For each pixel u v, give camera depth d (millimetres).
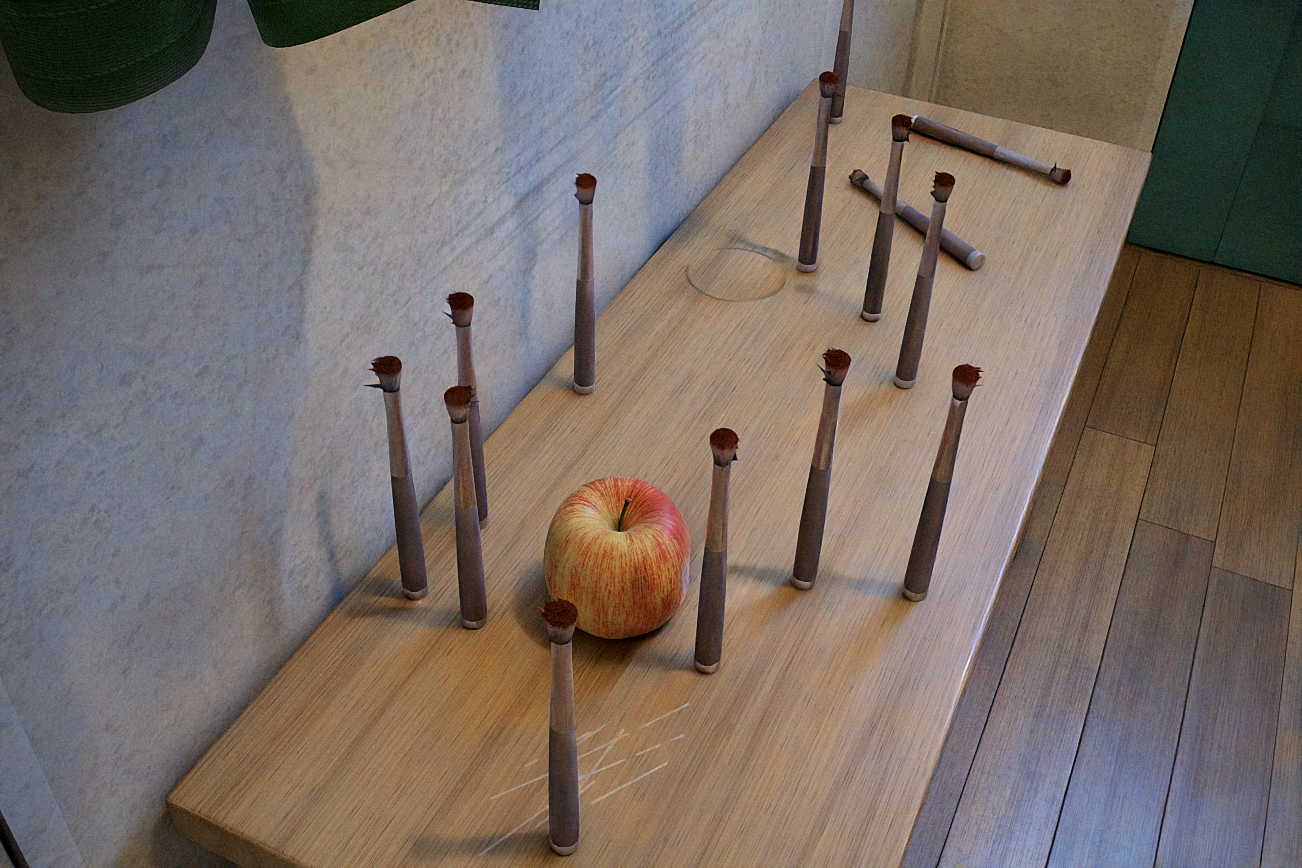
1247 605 1318
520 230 767
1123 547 1379
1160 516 1419
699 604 621
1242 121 1695
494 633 663
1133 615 1303
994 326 892
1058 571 1349
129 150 462
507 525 725
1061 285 936
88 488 494
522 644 658
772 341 870
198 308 523
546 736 614
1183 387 1605
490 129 698
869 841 575
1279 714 1209
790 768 604
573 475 759
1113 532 1397
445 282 703
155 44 377
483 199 714
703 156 1020
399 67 602
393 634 661
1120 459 1493
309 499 642
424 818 577
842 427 801
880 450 785
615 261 917
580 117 796
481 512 714
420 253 670
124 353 491
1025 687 1227
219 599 596
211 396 547
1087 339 885
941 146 1100
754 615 678
